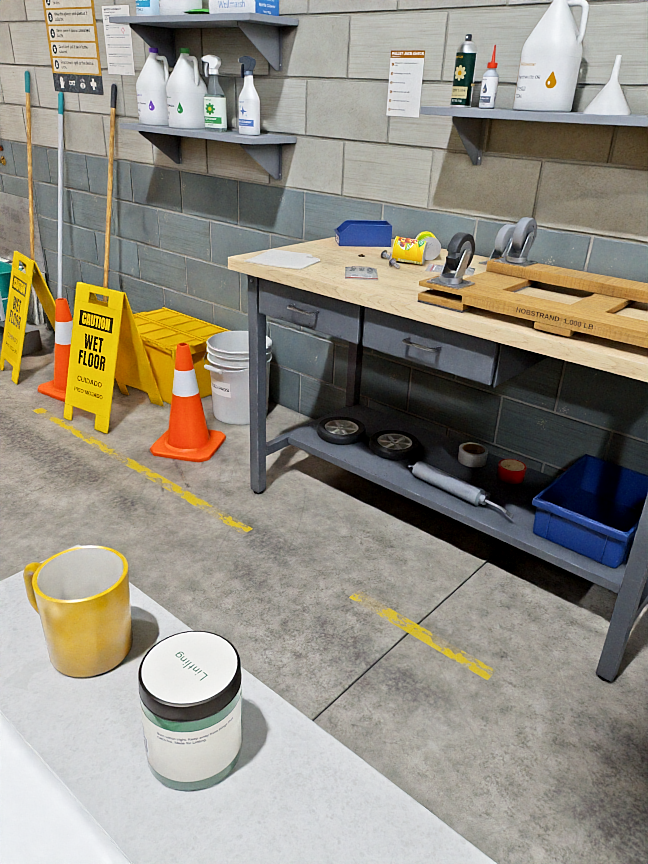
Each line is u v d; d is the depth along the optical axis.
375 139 2.541
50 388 3.410
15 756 0.560
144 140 3.410
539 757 1.640
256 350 2.359
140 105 3.033
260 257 2.232
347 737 1.666
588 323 1.561
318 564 2.260
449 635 1.989
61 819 0.515
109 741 0.589
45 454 2.852
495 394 2.557
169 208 3.452
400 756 1.625
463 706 1.763
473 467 2.477
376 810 0.542
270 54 2.670
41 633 0.699
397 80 2.408
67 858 0.490
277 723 0.611
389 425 2.762
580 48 1.919
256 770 0.569
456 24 2.215
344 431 2.638
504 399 2.533
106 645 0.639
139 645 0.688
